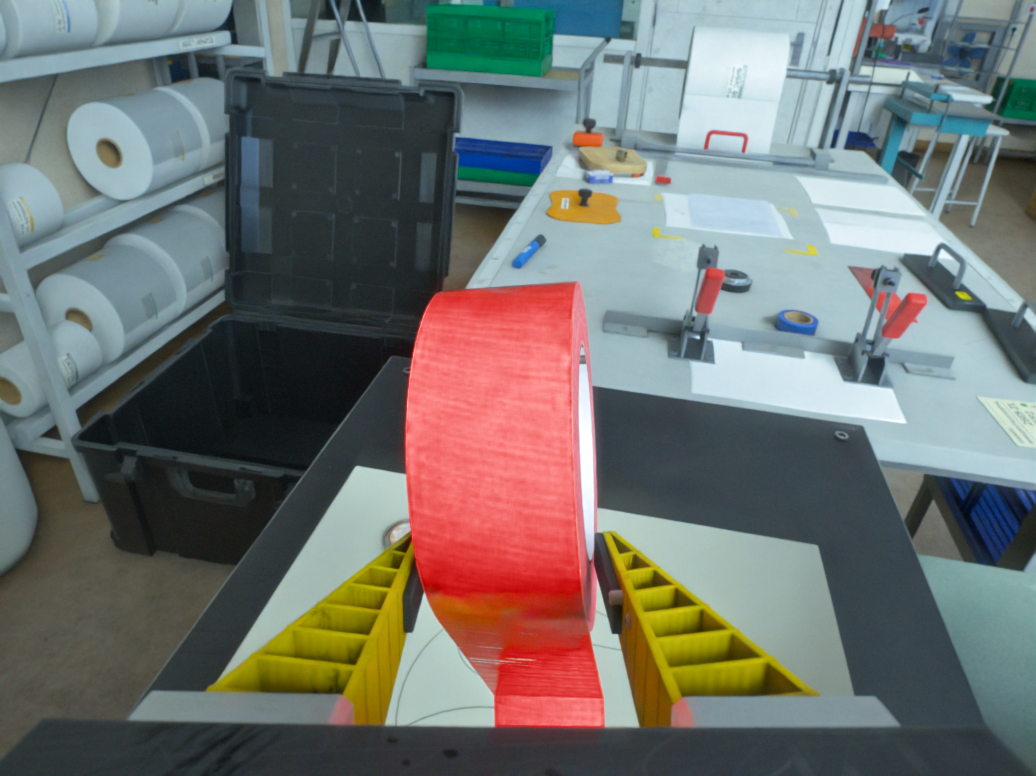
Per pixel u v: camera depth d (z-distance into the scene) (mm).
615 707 377
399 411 660
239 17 3789
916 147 6460
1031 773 62
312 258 2039
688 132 1900
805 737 67
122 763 63
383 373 720
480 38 3375
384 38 3959
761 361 886
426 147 1912
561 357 134
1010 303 1096
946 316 1039
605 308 1003
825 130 1942
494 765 63
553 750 65
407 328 1983
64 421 1676
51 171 2068
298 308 2048
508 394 132
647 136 2087
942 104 3298
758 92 1824
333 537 479
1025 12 5380
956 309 1059
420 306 2023
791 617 436
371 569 140
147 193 2073
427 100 1869
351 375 2060
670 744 66
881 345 816
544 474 128
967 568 598
